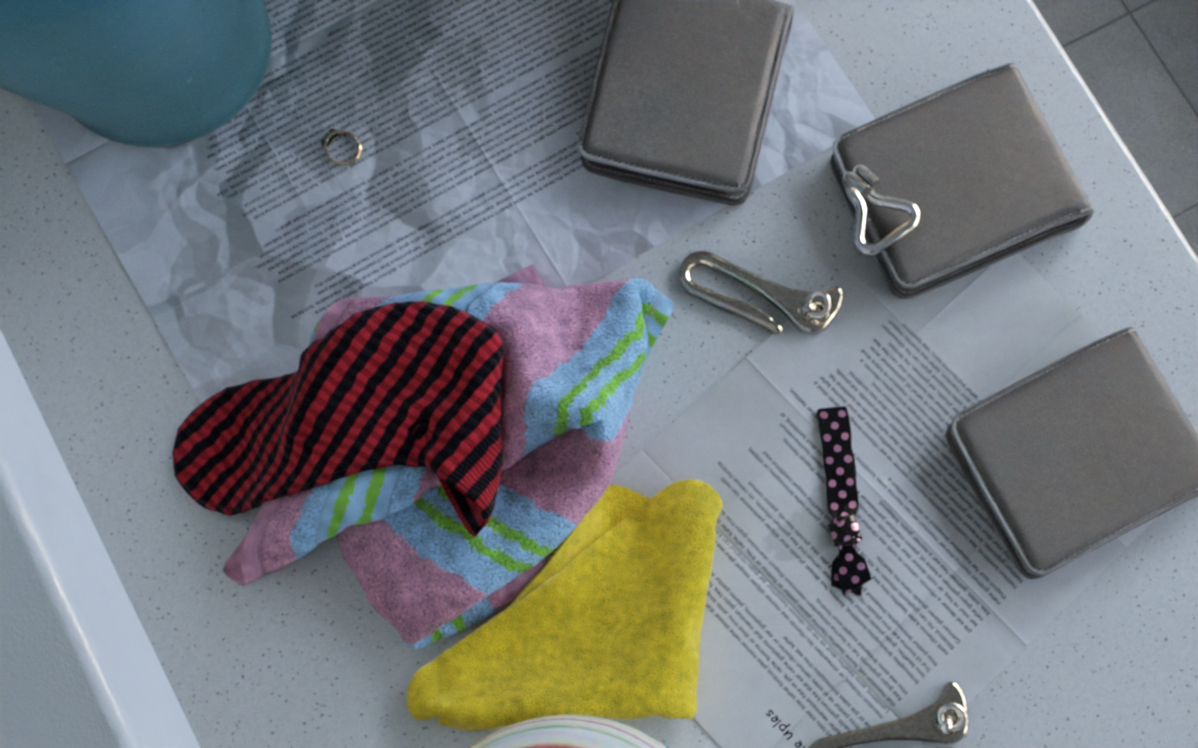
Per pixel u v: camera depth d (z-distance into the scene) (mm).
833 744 557
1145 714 569
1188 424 572
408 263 596
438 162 605
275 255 595
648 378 590
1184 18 1634
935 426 590
